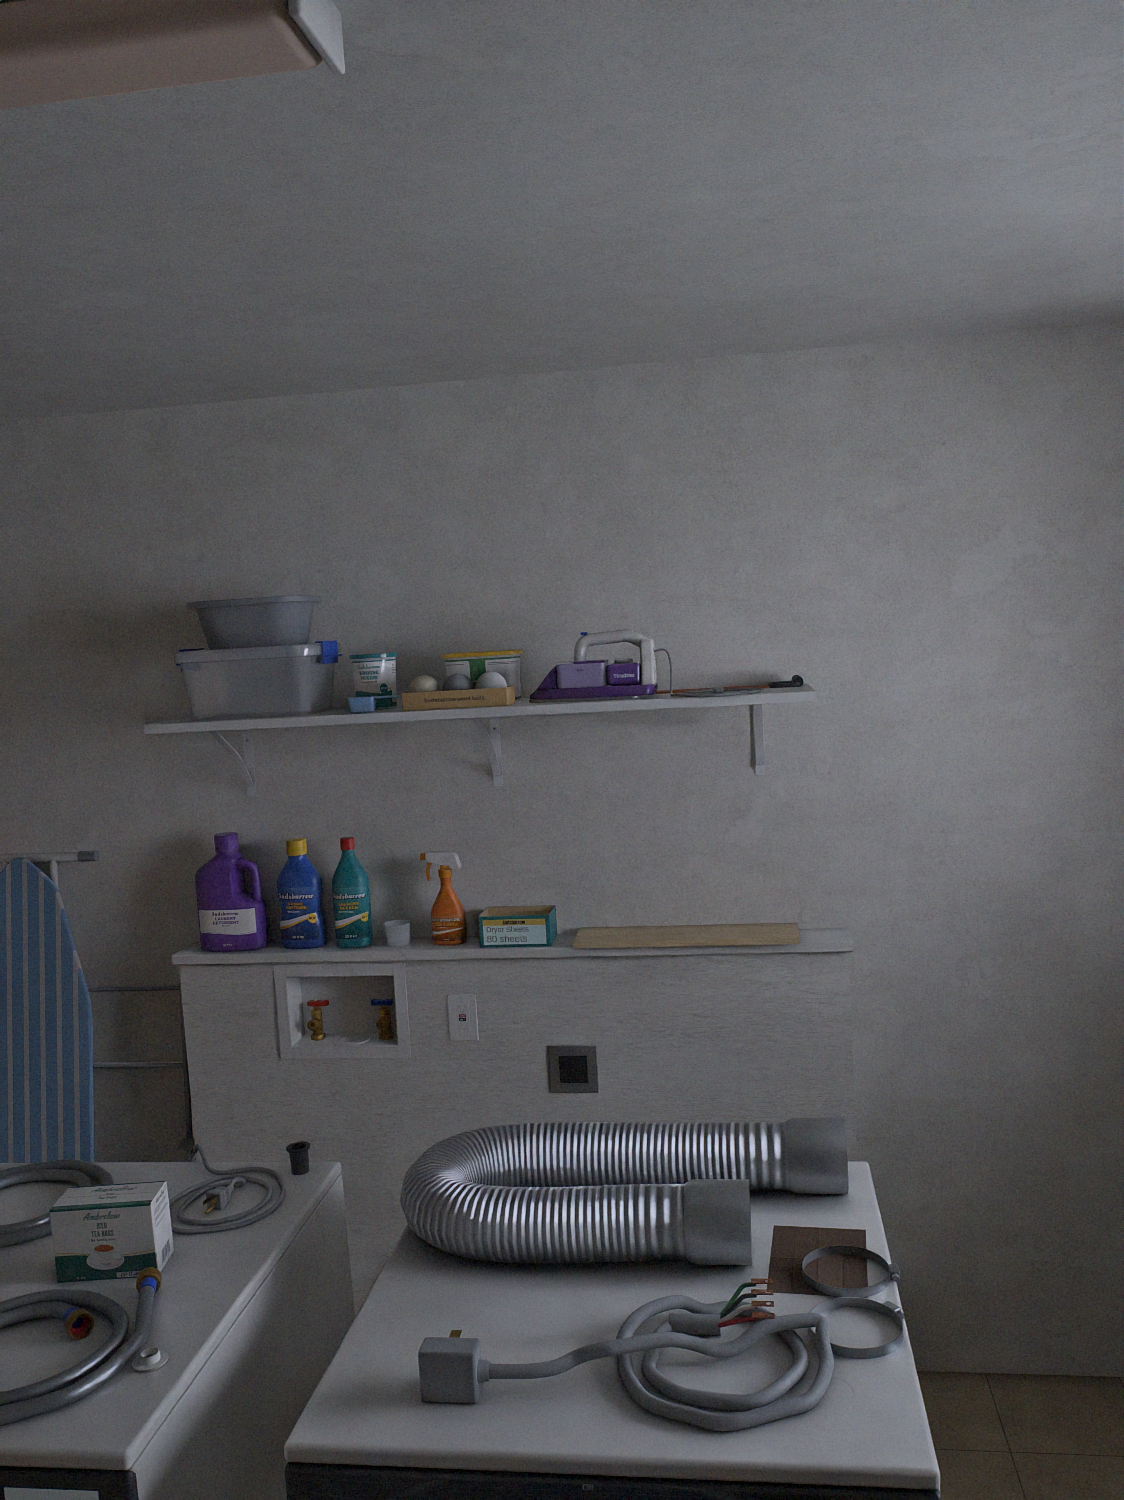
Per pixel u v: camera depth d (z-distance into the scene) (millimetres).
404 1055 3016
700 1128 1872
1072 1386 2931
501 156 1584
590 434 2921
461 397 2956
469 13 1215
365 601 3038
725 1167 1829
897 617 2861
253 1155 3104
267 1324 1721
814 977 2858
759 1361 1439
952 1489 2612
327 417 3007
